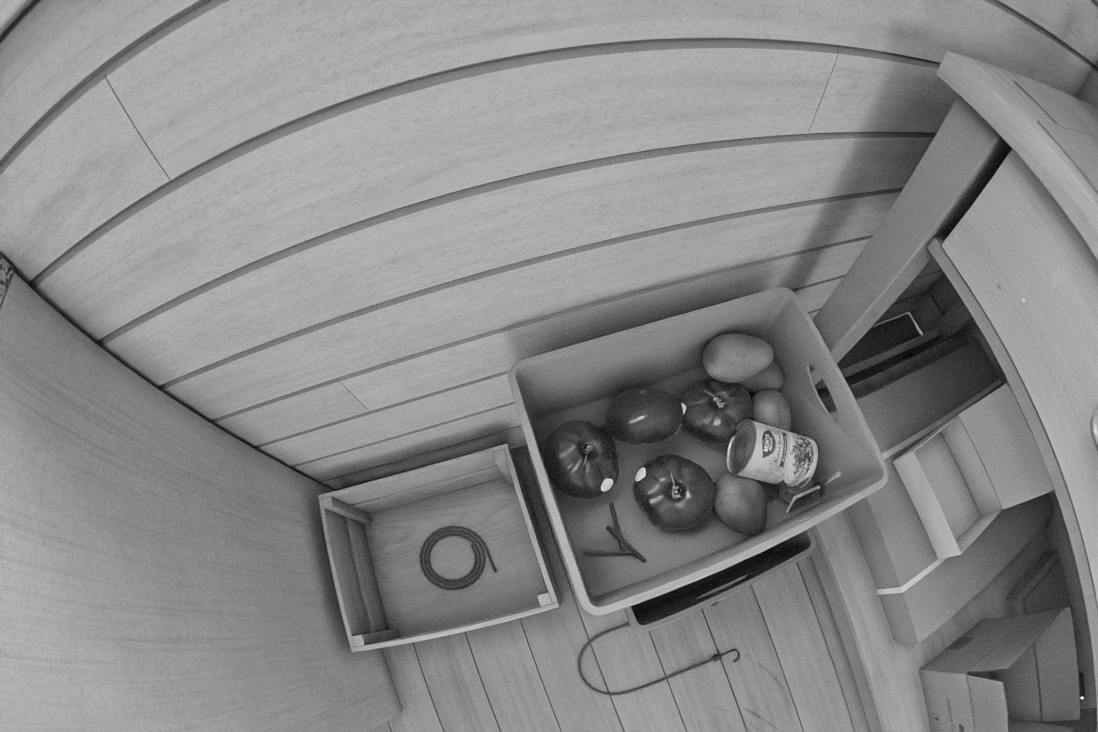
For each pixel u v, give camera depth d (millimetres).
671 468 596
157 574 321
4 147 116
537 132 359
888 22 309
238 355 457
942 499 715
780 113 407
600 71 321
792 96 388
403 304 494
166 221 273
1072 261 230
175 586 342
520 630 851
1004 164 272
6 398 172
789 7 291
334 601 713
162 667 261
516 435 968
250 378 497
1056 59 345
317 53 229
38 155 148
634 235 528
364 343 528
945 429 763
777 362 681
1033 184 248
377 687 706
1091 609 212
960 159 316
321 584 693
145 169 226
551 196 431
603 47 306
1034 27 296
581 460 595
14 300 190
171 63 176
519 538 931
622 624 858
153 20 143
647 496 588
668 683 800
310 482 805
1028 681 475
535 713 768
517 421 901
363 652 727
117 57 146
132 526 310
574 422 634
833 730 713
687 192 483
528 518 768
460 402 751
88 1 97
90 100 153
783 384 679
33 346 215
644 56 318
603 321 673
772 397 639
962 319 926
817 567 818
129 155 208
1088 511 234
